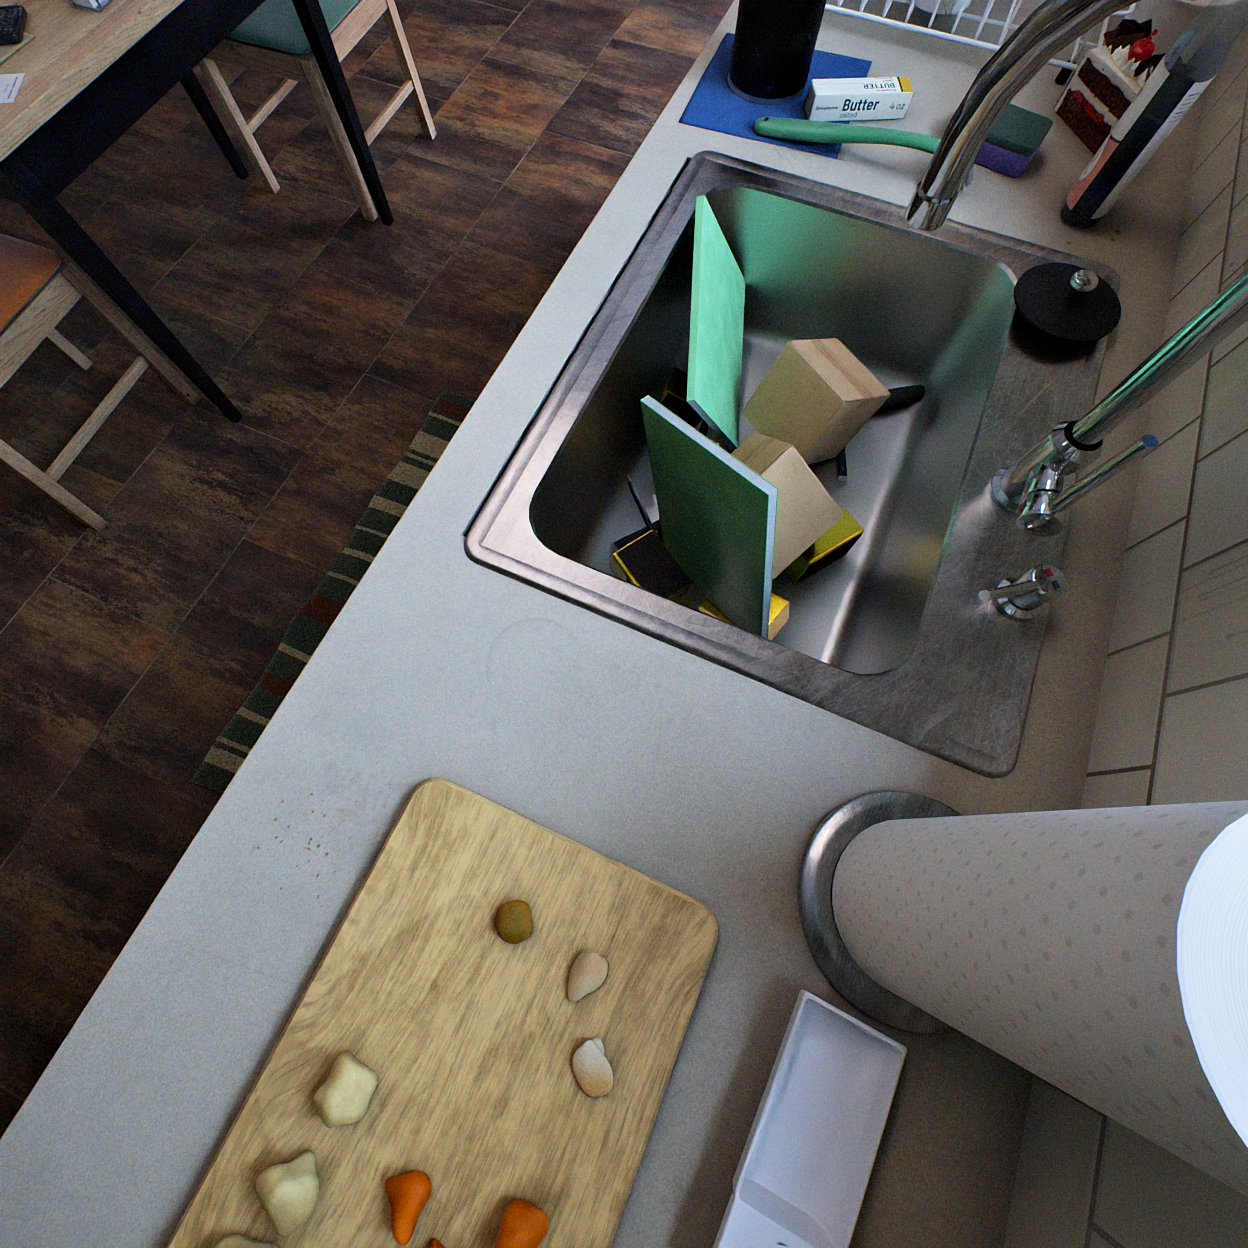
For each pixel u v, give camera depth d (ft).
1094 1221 1.058
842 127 2.239
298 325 5.921
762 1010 1.352
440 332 5.885
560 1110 1.253
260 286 6.099
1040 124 2.223
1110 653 1.624
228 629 4.837
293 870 1.455
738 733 1.565
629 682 1.612
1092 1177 1.093
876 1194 1.240
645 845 1.472
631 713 1.584
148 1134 1.279
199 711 4.609
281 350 5.815
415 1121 1.247
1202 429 1.631
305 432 5.487
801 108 2.417
